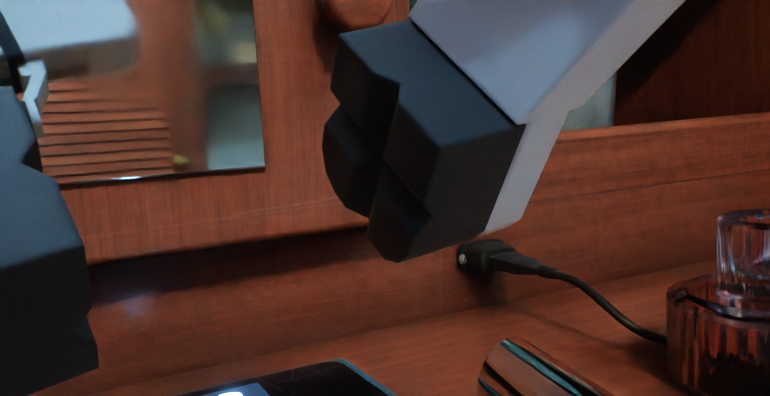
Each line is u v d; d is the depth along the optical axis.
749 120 0.481
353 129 0.078
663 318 0.357
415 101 0.067
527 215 0.403
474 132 0.066
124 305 0.307
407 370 0.304
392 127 0.069
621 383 0.282
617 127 0.433
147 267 0.309
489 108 0.068
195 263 0.319
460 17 0.072
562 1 0.066
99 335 0.303
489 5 0.070
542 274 0.345
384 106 0.071
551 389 0.213
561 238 0.416
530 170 0.073
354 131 0.078
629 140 0.433
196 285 0.320
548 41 0.066
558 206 0.413
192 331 0.321
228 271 0.326
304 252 0.342
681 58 0.652
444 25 0.073
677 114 0.661
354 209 0.081
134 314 0.309
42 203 0.052
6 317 0.050
